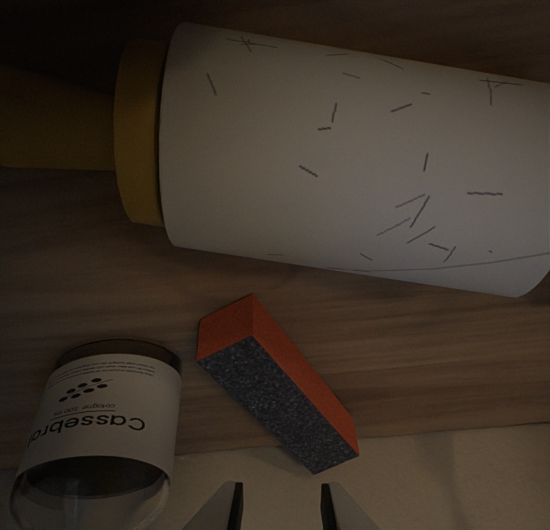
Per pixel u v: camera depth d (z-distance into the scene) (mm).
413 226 134
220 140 124
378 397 265
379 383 257
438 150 125
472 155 125
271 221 136
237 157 126
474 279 148
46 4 143
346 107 123
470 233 134
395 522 261
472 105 125
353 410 271
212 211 135
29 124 137
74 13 145
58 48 150
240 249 148
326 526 126
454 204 130
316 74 124
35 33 148
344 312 224
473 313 227
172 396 219
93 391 207
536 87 130
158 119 130
